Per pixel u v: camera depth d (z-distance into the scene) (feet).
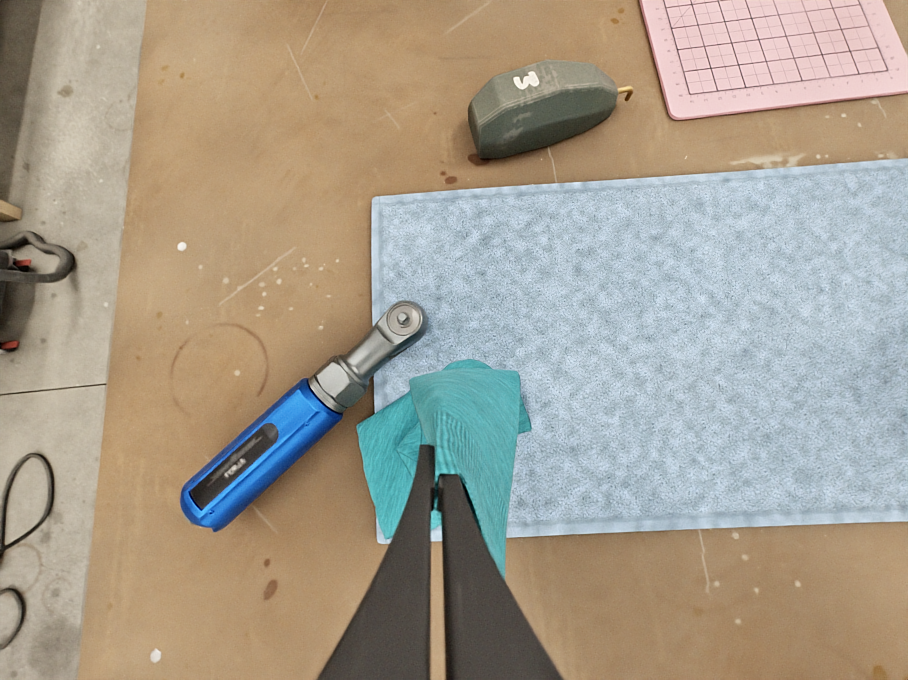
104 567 0.852
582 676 0.760
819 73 1.010
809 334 0.865
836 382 0.840
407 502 0.285
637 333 0.886
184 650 0.808
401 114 1.067
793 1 1.064
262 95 1.107
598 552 0.806
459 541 0.253
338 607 0.810
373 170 1.033
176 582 0.838
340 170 1.039
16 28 4.725
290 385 0.919
